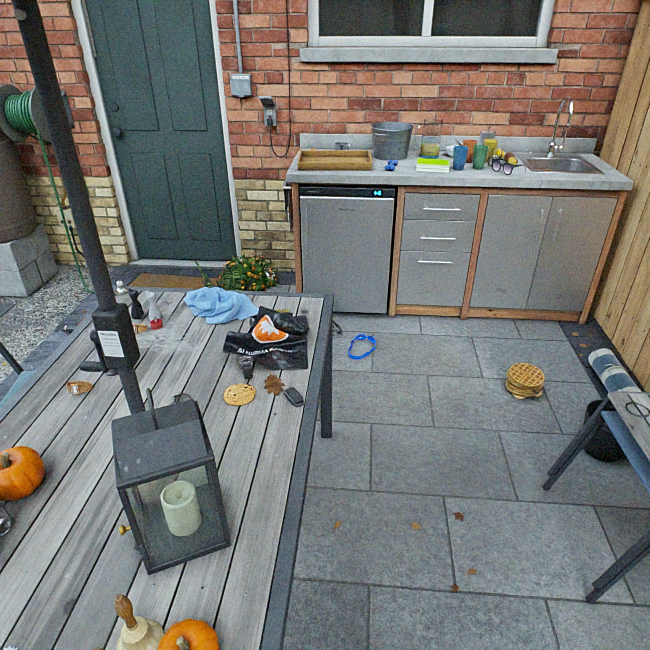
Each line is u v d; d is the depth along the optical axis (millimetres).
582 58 2848
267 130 3224
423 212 2815
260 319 1685
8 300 3432
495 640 1556
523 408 2466
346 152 3000
